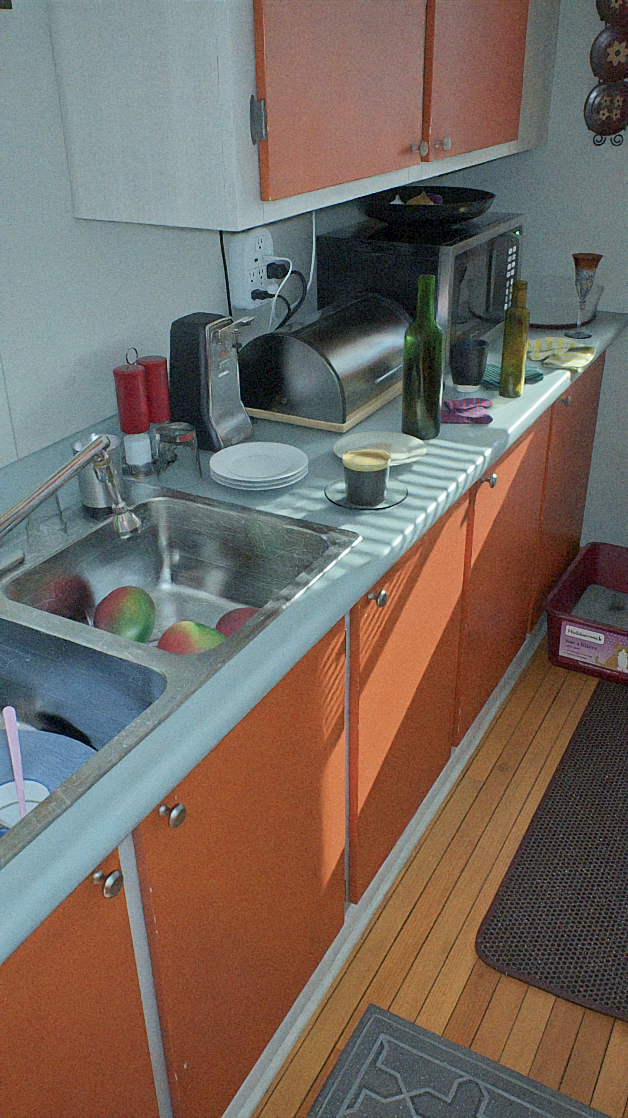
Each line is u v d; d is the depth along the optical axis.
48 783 1.179
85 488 1.488
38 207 1.428
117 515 1.338
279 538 1.483
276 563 1.505
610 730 2.314
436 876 1.924
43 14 1.357
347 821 1.659
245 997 1.382
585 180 2.528
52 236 1.466
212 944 1.246
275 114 1.346
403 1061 1.566
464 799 2.121
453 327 2.096
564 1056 1.576
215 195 1.354
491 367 2.183
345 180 1.568
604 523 2.920
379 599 1.444
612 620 2.666
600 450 2.826
